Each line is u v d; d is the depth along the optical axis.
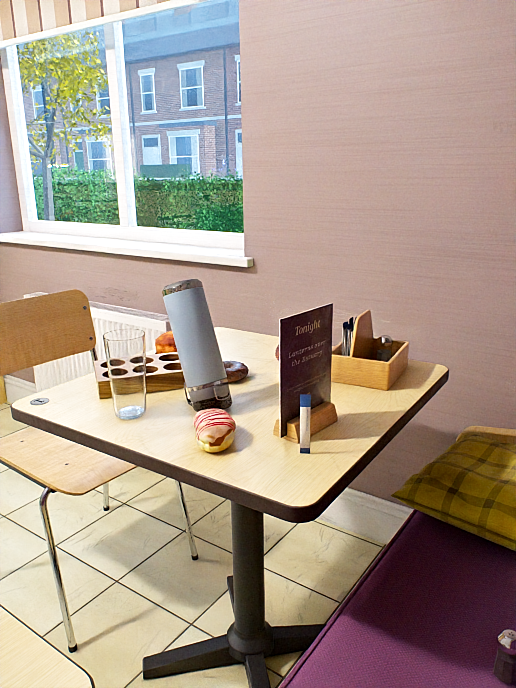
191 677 1.389
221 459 0.918
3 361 1.632
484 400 1.580
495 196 1.436
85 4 2.116
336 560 1.795
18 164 2.769
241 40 1.743
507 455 1.284
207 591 1.671
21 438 1.649
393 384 1.223
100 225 2.543
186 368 1.076
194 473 0.879
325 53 1.600
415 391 1.183
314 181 1.717
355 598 1.021
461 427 1.638
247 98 1.781
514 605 1.001
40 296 1.718
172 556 1.825
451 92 1.436
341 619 0.972
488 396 1.571
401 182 1.565
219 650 1.400
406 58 1.478
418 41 1.451
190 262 2.088
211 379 1.068
